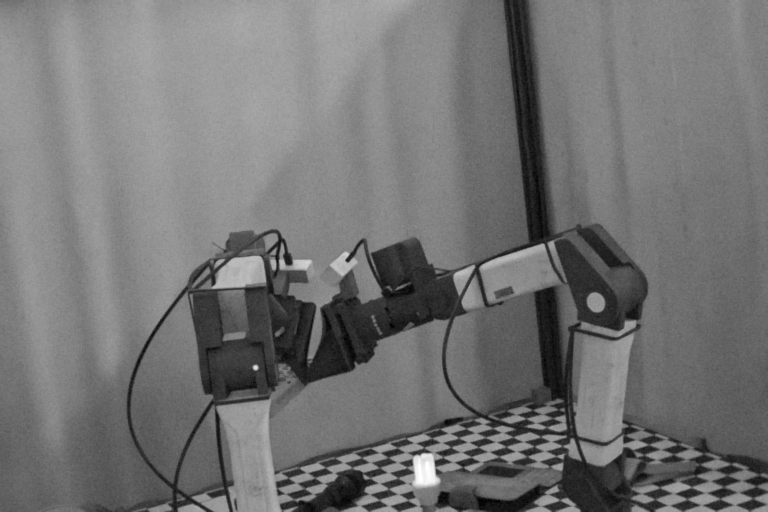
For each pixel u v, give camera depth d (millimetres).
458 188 2889
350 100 2775
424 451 2797
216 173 2677
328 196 2780
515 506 2455
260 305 1871
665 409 2753
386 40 2793
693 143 2496
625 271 2018
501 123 2926
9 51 2501
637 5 2574
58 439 2609
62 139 2551
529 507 2462
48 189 2562
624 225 2752
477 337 2949
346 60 2762
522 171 2928
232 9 2652
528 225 2947
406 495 2586
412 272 2170
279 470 2924
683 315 2643
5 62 2497
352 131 2783
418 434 2897
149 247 2633
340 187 2782
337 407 2855
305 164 2766
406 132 2844
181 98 2641
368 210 2823
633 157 2674
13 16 2498
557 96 2876
